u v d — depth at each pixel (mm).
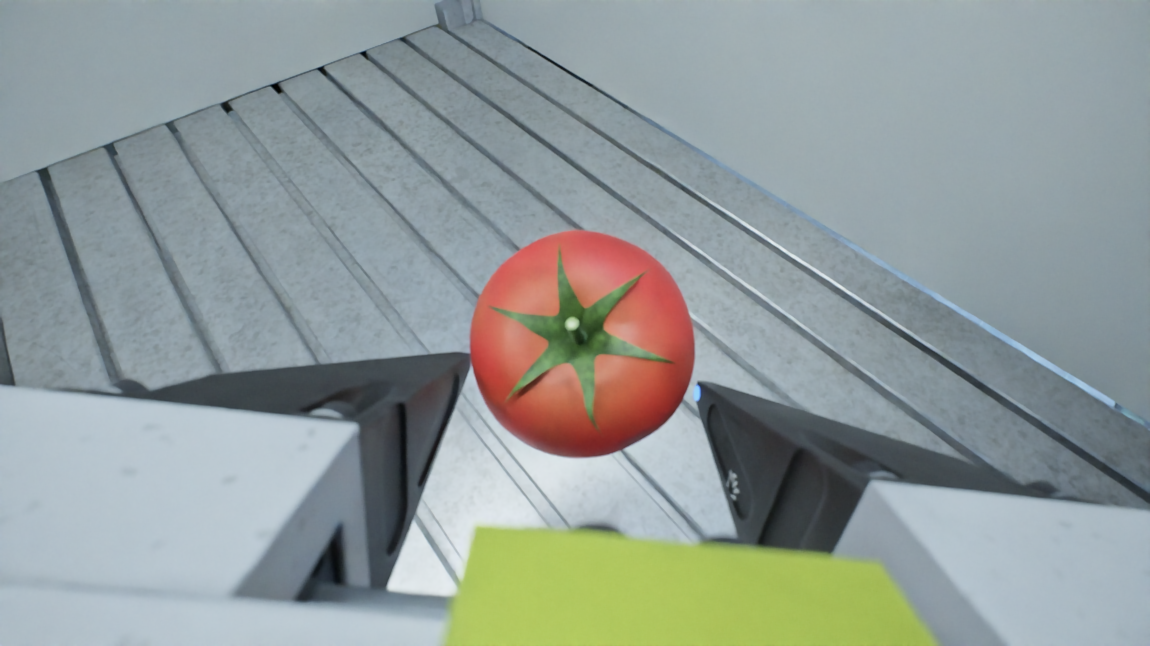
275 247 384
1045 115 257
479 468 283
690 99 439
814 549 62
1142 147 236
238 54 487
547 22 532
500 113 518
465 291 375
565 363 94
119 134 461
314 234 393
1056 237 285
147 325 338
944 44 272
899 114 312
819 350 335
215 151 456
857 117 333
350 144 465
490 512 268
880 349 336
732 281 379
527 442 99
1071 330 309
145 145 460
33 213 403
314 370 76
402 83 540
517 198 423
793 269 379
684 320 98
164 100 468
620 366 91
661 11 407
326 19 523
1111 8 218
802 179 398
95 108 436
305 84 528
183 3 432
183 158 449
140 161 445
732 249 390
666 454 289
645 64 457
